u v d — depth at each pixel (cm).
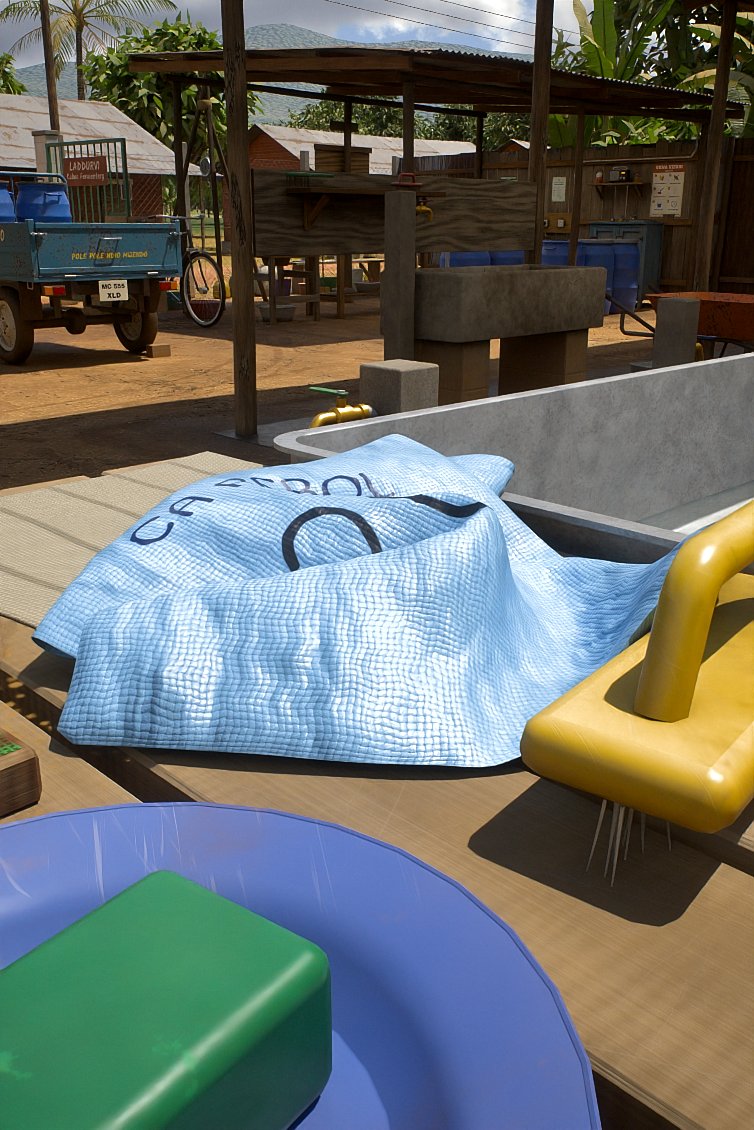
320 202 466.8
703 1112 20.4
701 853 28.8
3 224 674.2
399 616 35.6
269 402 576.2
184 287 992.7
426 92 1130.7
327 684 33.6
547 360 528.1
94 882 24.4
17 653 41.8
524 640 40.4
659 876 27.8
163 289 727.7
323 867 24.4
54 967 18.6
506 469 58.5
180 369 703.4
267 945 19.2
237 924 19.8
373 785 32.2
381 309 483.4
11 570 51.4
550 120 1737.4
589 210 1302.4
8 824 25.3
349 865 24.3
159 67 1021.4
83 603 39.5
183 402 574.8
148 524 44.3
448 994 20.7
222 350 808.9
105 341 865.6
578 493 102.1
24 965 18.7
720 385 117.6
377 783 32.3
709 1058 21.7
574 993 23.5
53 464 426.6
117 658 34.5
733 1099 20.7
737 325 587.4
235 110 440.7
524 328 484.4
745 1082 21.1
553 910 26.4
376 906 23.2
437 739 32.9
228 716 33.1
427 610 35.9
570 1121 17.2
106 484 68.2
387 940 22.4
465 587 37.2
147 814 26.0
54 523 59.5
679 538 50.6
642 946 25.1
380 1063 20.8
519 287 474.8
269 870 24.6
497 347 837.8
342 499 44.3
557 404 96.0
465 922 22.2
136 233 704.5
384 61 811.3
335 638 34.7
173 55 1019.5
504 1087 18.4
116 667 34.3
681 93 1075.6
